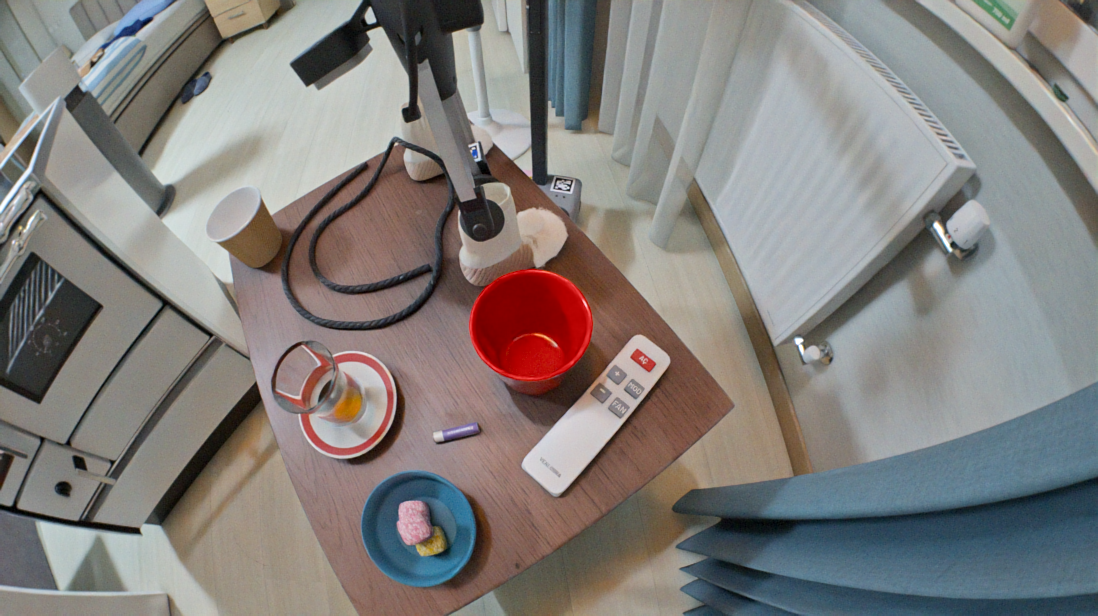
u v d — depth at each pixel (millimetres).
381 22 206
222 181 1396
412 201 495
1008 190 265
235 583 713
